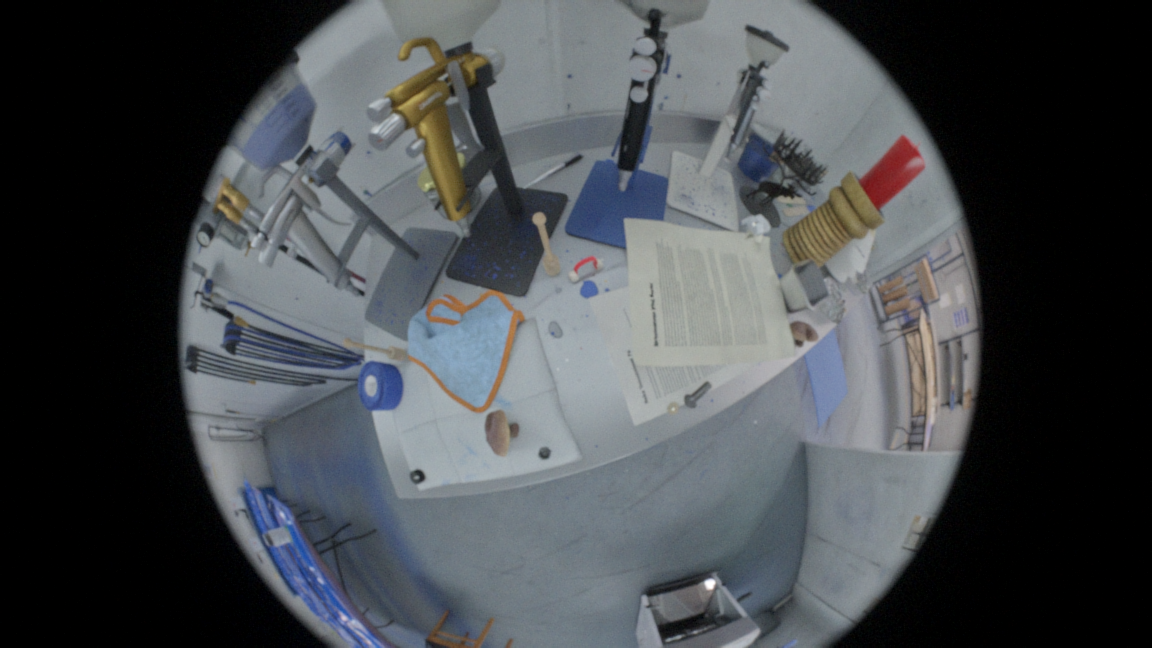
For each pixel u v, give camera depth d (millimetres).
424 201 335
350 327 605
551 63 187
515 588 821
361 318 601
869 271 419
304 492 805
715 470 1012
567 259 304
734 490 970
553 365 272
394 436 248
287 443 928
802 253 279
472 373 260
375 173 238
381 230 214
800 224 266
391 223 335
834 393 1055
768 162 285
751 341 274
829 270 307
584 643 625
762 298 289
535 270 295
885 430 858
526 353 275
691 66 197
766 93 101
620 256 304
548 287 295
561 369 271
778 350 269
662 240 303
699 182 336
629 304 288
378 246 326
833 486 638
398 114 74
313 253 123
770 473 973
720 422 1077
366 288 305
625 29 131
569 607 776
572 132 315
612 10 94
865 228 136
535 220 194
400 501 952
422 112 86
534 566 882
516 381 267
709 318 282
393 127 75
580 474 1036
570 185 338
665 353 272
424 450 244
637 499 994
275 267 194
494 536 933
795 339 274
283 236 76
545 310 288
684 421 254
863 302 1244
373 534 838
